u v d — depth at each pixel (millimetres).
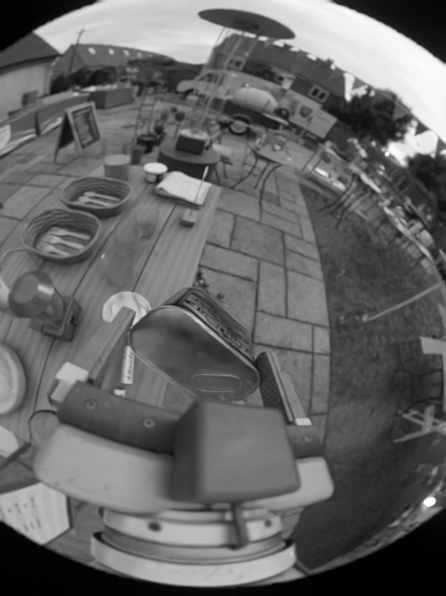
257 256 1975
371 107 6093
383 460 1109
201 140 1113
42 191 1616
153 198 727
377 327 2064
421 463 1037
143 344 141
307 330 1713
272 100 3344
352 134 8808
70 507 206
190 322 134
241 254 1922
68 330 382
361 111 7392
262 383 138
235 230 2073
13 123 1359
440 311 3490
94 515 422
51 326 347
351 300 2121
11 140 1615
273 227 2312
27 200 1500
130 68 3791
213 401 54
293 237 2339
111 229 600
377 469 1033
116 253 564
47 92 2400
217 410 51
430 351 1602
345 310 1988
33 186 1611
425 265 4630
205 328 131
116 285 517
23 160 1786
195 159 1185
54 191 1664
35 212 1469
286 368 1470
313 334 1713
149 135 2353
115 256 558
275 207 2578
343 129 8694
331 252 2466
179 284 576
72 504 219
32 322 333
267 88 5151
